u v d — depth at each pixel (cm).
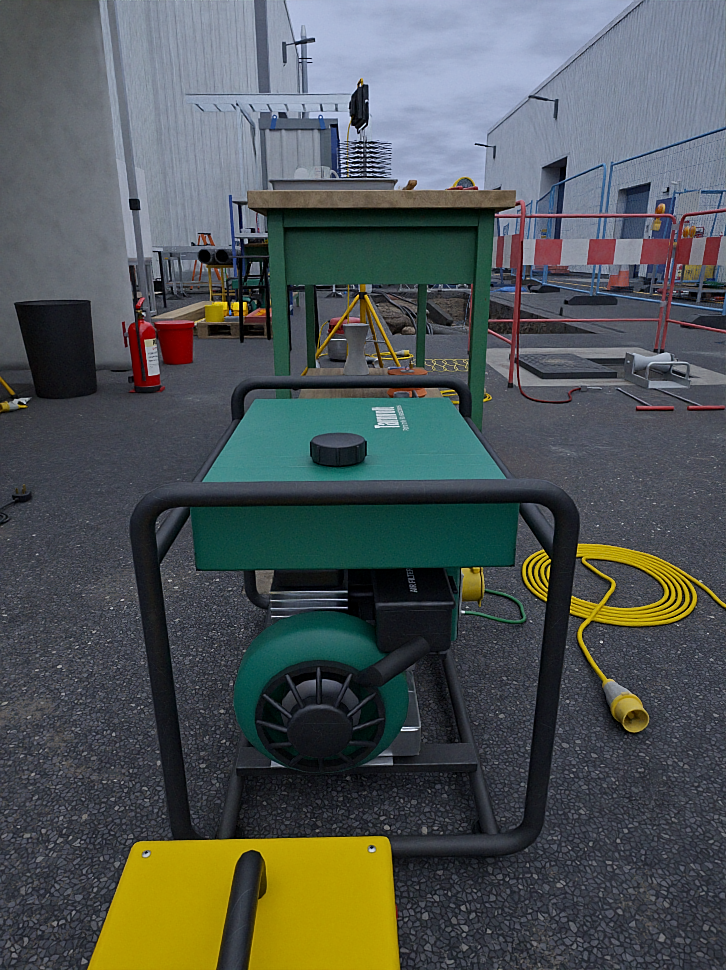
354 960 47.8
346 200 153.5
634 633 130.2
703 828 86.0
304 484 62.8
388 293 1321.7
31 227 367.0
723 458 241.5
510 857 81.9
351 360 288.8
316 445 78.3
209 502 62.6
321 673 75.0
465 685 114.7
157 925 50.4
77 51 337.8
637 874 79.6
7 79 342.3
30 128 350.1
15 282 376.9
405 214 159.0
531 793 76.4
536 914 74.8
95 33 335.7
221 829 81.1
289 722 75.1
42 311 329.9
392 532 69.4
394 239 163.6
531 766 75.4
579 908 75.5
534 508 77.4
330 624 77.6
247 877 48.8
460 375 410.3
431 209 158.8
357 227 162.5
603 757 98.2
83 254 372.4
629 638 128.6
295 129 1330.3
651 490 209.1
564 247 475.2
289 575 81.0
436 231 163.2
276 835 85.2
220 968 42.7
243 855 51.1
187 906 51.9
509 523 69.3
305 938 49.4
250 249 802.1
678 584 147.8
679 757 98.1
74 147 353.5
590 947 71.3
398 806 89.6
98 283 377.7
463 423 98.9
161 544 68.8
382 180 165.6
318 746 75.9
